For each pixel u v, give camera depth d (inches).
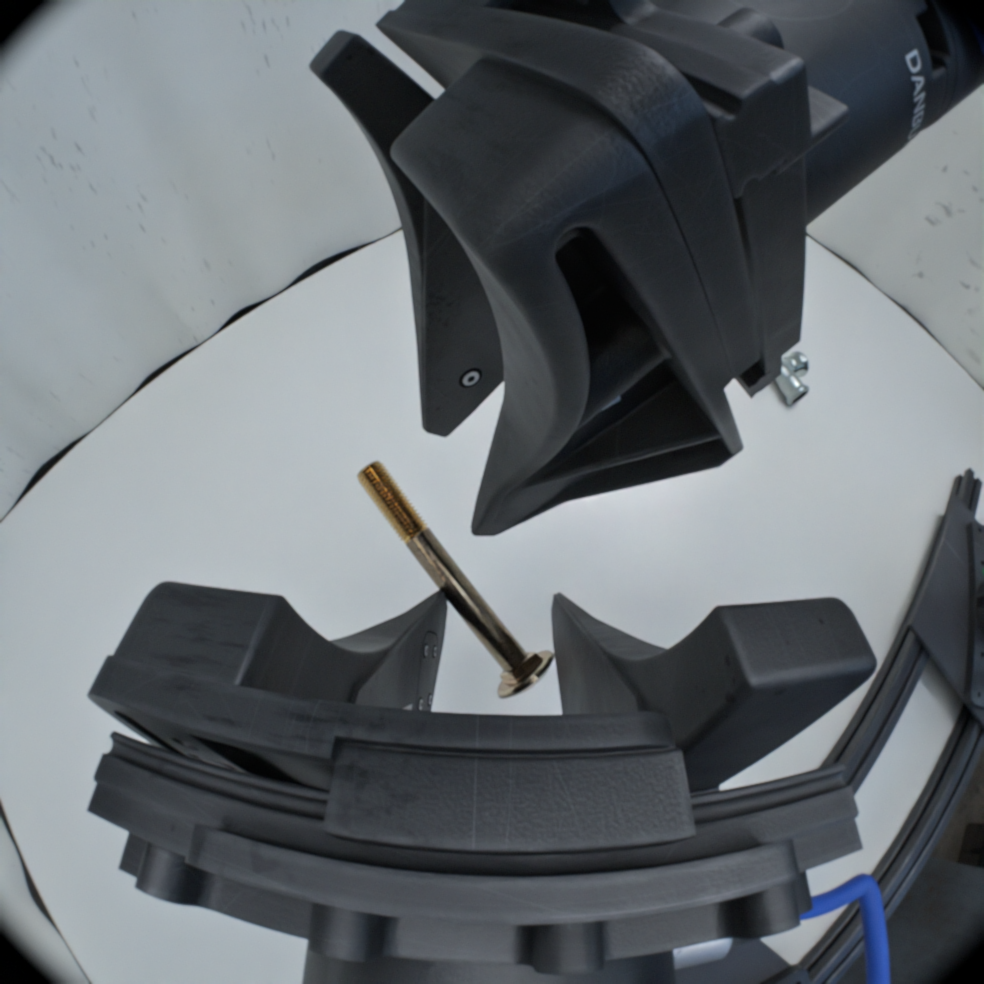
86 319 13.12
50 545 13.54
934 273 17.22
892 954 12.75
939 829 7.57
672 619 12.70
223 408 16.37
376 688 2.86
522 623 12.75
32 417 13.41
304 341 17.86
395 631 3.81
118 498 14.56
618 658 3.01
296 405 16.31
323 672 2.08
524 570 13.46
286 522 14.15
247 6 8.48
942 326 18.55
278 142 14.13
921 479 14.79
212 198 13.77
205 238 15.11
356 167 17.14
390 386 16.61
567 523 14.13
